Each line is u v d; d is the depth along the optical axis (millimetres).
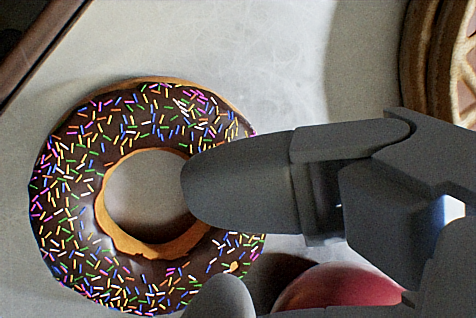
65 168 212
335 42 257
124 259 226
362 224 115
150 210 255
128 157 246
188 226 261
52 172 211
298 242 277
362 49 261
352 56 260
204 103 220
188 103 218
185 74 244
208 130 221
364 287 232
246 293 137
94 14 229
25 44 226
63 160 211
